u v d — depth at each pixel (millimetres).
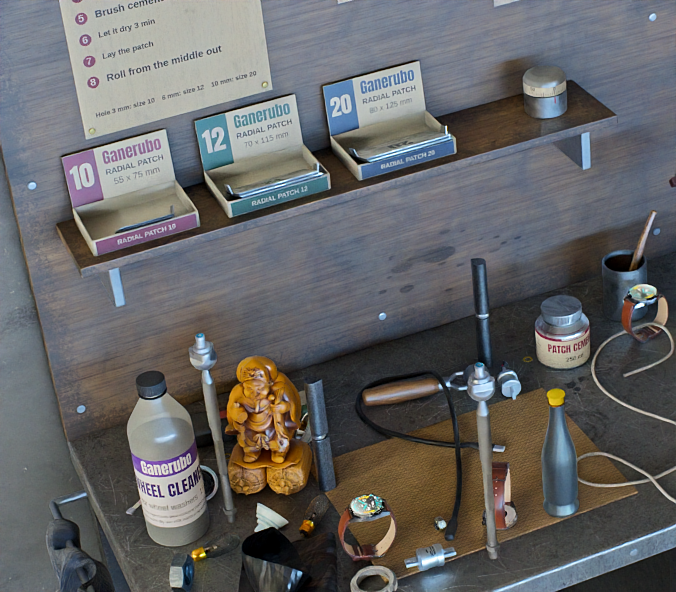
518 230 2766
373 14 2499
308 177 2425
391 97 2555
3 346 2558
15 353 2570
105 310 2558
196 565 2372
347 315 2719
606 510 2377
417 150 2484
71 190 2434
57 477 2696
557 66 2653
